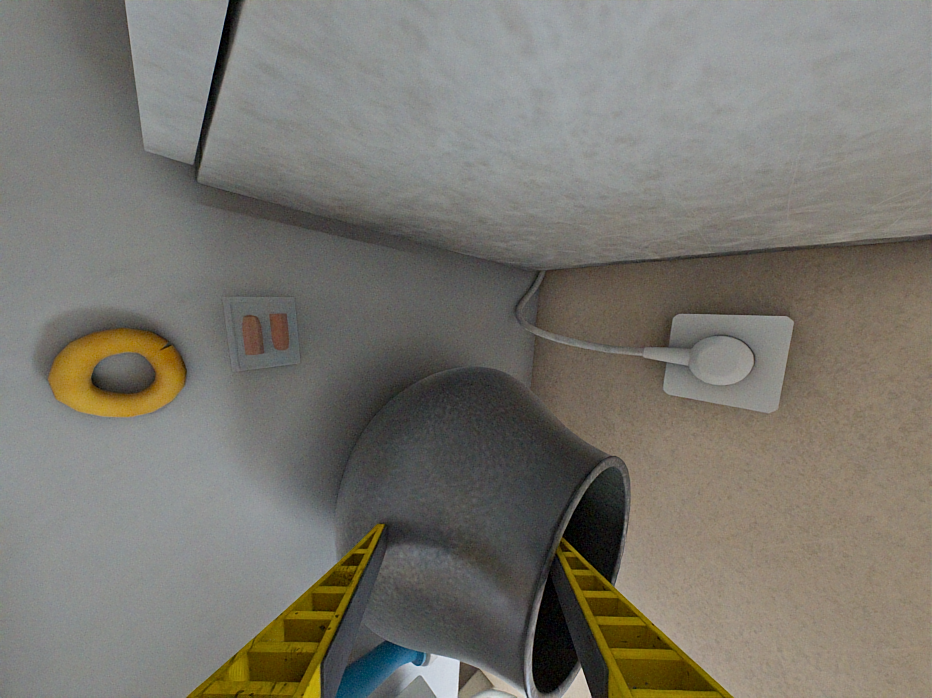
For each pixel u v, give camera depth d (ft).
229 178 0.504
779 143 0.330
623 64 0.241
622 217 0.578
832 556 0.778
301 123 0.342
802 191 0.436
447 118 0.319
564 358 1.274
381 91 0.286
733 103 0.276
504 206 0.555
